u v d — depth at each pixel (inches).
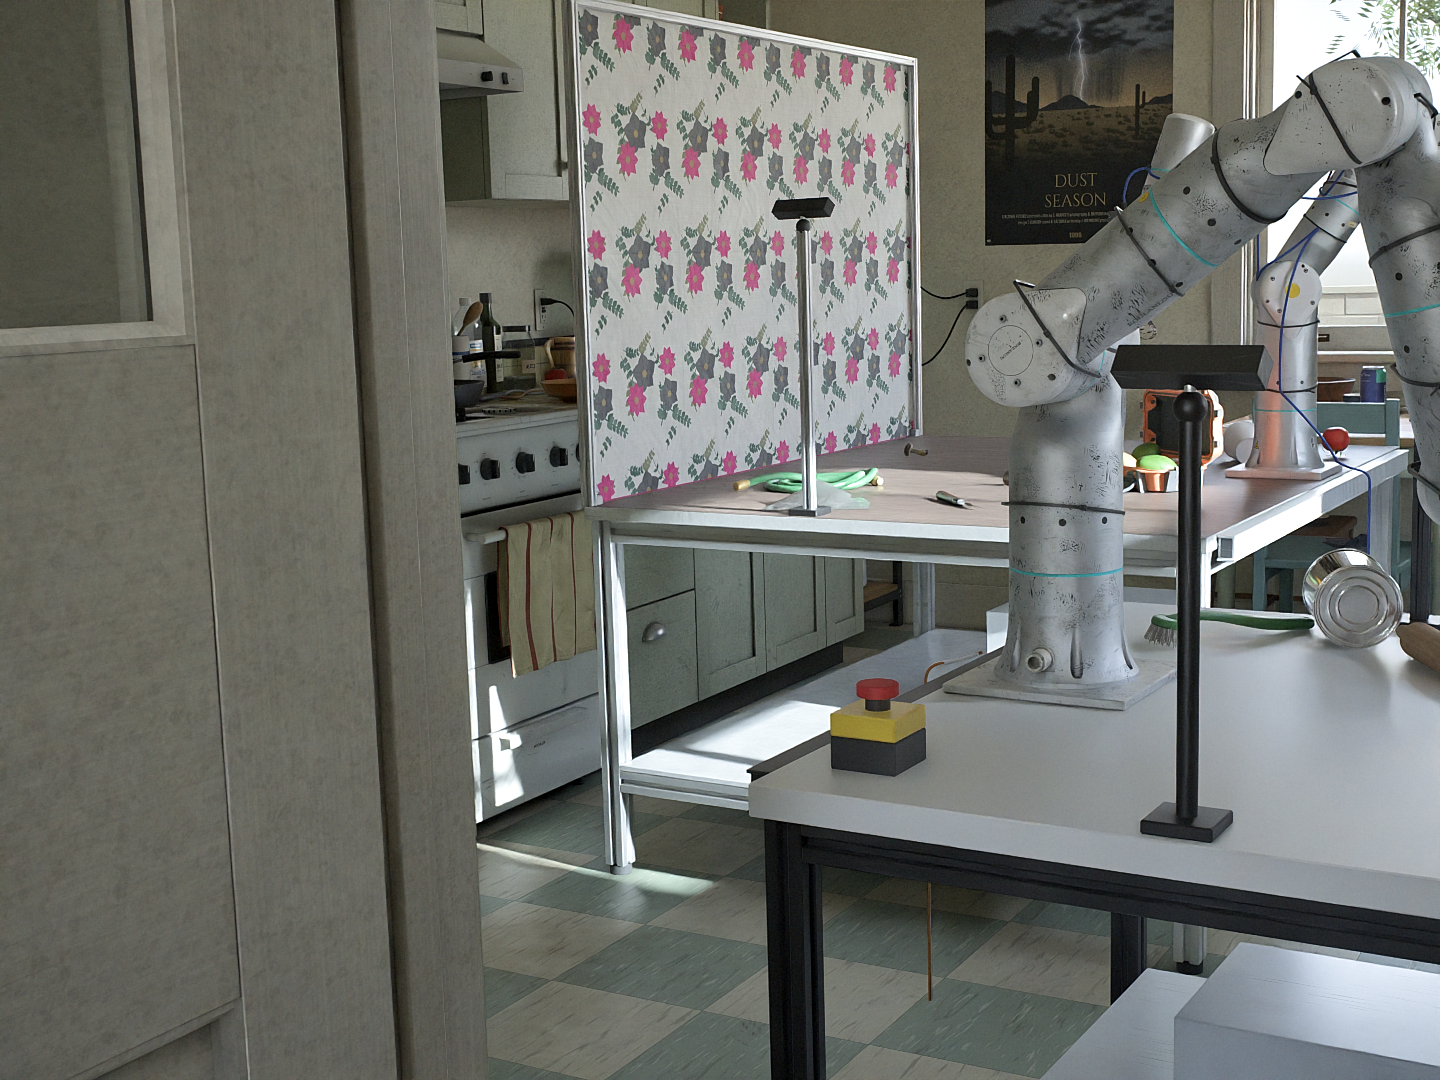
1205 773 65.87
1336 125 65.83
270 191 36.06
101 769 33.20
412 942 42.81
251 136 35.56
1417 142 68.49
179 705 34.73
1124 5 220.84
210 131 34.65
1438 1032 75.04
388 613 41.54
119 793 33.59
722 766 144.42
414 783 42.60
